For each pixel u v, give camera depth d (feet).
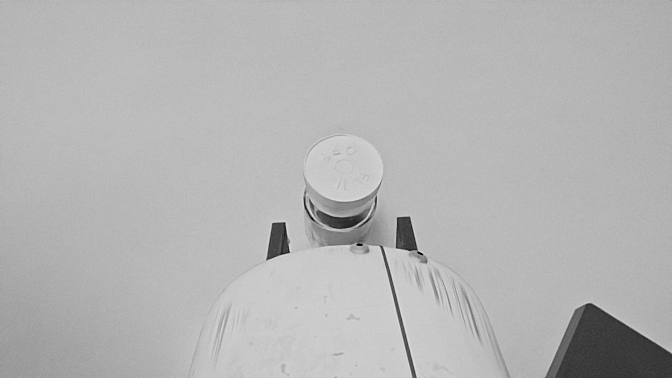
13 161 0.657
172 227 0.622
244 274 0.361
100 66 0.760
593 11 0.926
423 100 0.771
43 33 0.790
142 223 0.622
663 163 0.737
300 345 0.279
